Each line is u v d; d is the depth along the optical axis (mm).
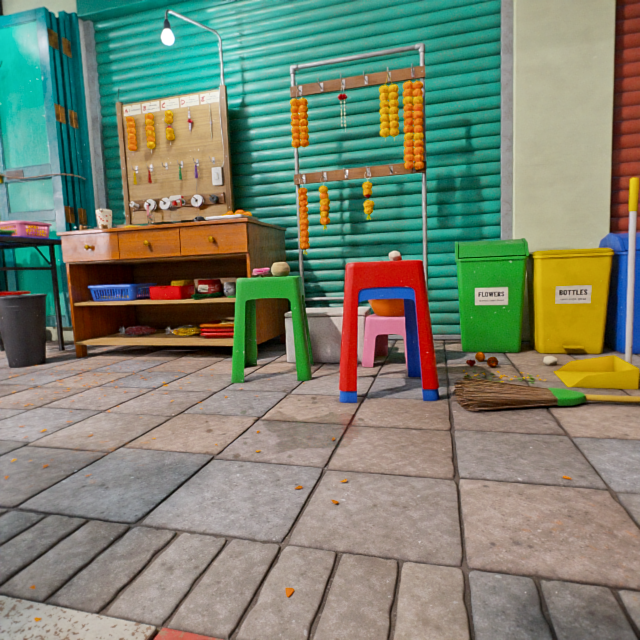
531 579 647
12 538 812
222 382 1920
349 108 2811
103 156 3310
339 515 838
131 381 2009
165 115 2945
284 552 732
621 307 2156
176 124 2970
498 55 2570
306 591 640
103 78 3249
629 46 2396
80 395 1799
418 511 840
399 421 1338
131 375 2136
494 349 2329
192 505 896
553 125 2464
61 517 869
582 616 575
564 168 2473
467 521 799
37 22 2978
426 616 586
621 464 999
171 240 2422
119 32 3176
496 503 856
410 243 2816
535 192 2524
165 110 2980
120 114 3059
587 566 668
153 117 2992
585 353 2207
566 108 2439
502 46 2523
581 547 713
